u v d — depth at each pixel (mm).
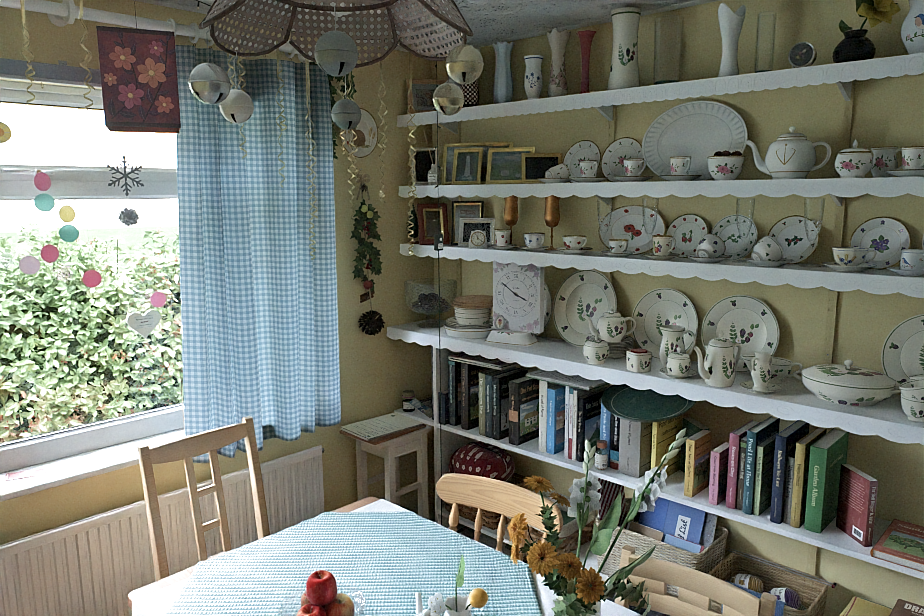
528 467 3152
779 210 2279
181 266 2420
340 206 2966
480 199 3150
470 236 2921
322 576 1644
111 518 2314
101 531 2294
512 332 2830
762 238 2167
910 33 1844
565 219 2852
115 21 2156
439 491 2298
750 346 2376
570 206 2827
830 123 2146
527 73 2662
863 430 1901
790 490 2124
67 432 2430
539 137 2889
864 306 2144
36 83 2243
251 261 2542
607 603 1775
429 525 2186
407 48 1275
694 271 2270
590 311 2786
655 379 2313
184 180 2367
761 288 2349
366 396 3183
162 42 2026
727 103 2351
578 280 2832
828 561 2310
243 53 1202
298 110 2645
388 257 3189
